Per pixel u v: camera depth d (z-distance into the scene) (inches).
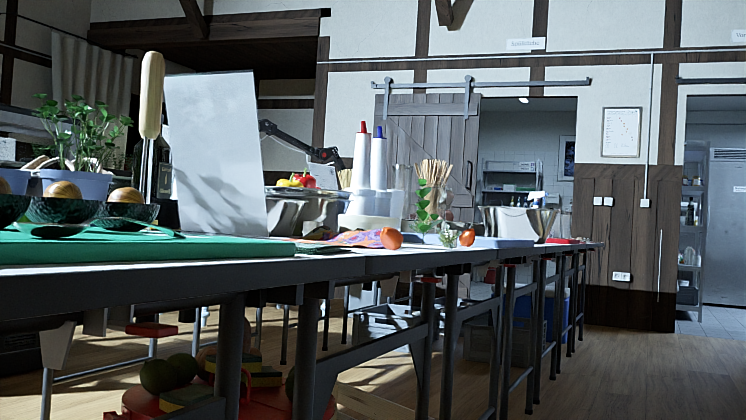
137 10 325.68
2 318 15.15
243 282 24.08
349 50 285.23
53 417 101.79
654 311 239.15
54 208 26.52
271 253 28.07
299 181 85.81
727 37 234.66
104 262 20.37
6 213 24.46
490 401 90.57
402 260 39.44
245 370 47.78
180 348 158.95
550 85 255.23
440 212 207.68
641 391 143.05
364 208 78.45
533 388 119.94
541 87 256.26
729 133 376.82
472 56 266.24
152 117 36.42
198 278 21.67
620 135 245.31
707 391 146.91
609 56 248.07
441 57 270.71
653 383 151.78
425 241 67.18
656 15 243.10
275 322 207.07
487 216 102.84
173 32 315.71
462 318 72.72
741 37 232.87
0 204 24.18
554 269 406.97
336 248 34.60
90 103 323.89
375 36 281.32
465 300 223.61
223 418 32.08
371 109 280.53
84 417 102.69
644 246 241.20
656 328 238.68
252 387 52.85
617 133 245.71
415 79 274.18
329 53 288.47
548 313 200.52
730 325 270.12
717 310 328.18
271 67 393.14
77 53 315.93
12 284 15.34
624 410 126.37
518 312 203.62
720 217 347.34
